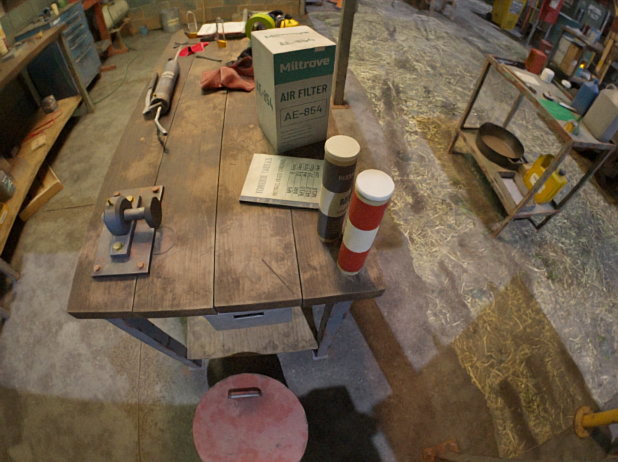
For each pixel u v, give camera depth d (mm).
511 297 1485
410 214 1783
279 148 772
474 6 5711
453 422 1116
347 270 578
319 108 725
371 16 4058
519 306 1452
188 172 735
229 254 607
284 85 627
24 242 1520
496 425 1096
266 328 1144
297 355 1292
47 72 2001
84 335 1248
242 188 711
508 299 1478
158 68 1085
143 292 545
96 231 620
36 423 941
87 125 2230
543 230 1774
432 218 1779
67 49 1802
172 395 1145
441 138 2259
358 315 1414
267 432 740
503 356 1293
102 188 697
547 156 1506
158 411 1095
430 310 1435
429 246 1656
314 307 1430
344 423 1125
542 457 966
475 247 1671
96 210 655
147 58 2989
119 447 973
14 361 1092
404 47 3347
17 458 796
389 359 1292
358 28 3647
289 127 731
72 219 1649
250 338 1117
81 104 2429
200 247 612
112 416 1049
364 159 2043
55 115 2020
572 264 1620
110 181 712
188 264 588
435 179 1980
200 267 586
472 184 1978
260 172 730
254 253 611
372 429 1110
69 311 504
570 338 1327
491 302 1468
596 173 2168
